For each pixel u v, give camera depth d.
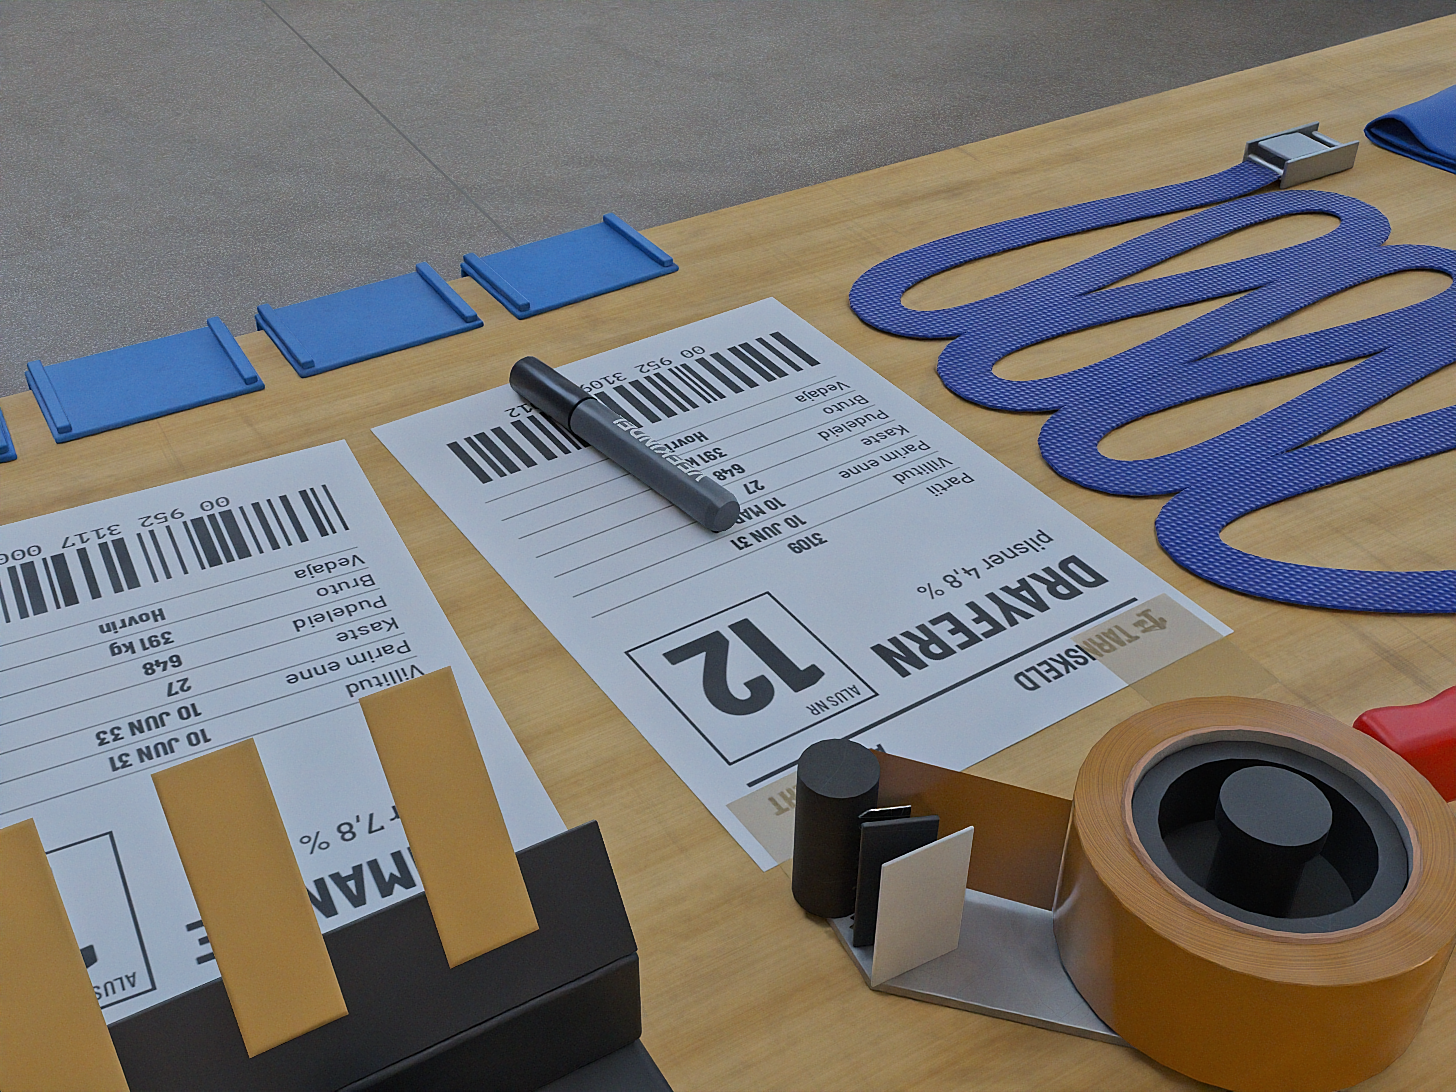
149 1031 0.382
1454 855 0.463
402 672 0.597
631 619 0.621
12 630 0.614
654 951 0.501
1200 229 0.865
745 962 0.498
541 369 0.726
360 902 0.515
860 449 0.710
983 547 0.657
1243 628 0.620
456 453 0.706
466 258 0.829
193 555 0.650
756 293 0.816
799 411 0.733
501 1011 0.416
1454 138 0.941
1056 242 0.860
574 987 0.425
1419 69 1.041
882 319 0.791
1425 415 0.728
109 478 0.691
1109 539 0.662
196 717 0.579
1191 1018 0.449
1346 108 0.994
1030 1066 0.470
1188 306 0.808
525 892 0.420
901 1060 0.472
